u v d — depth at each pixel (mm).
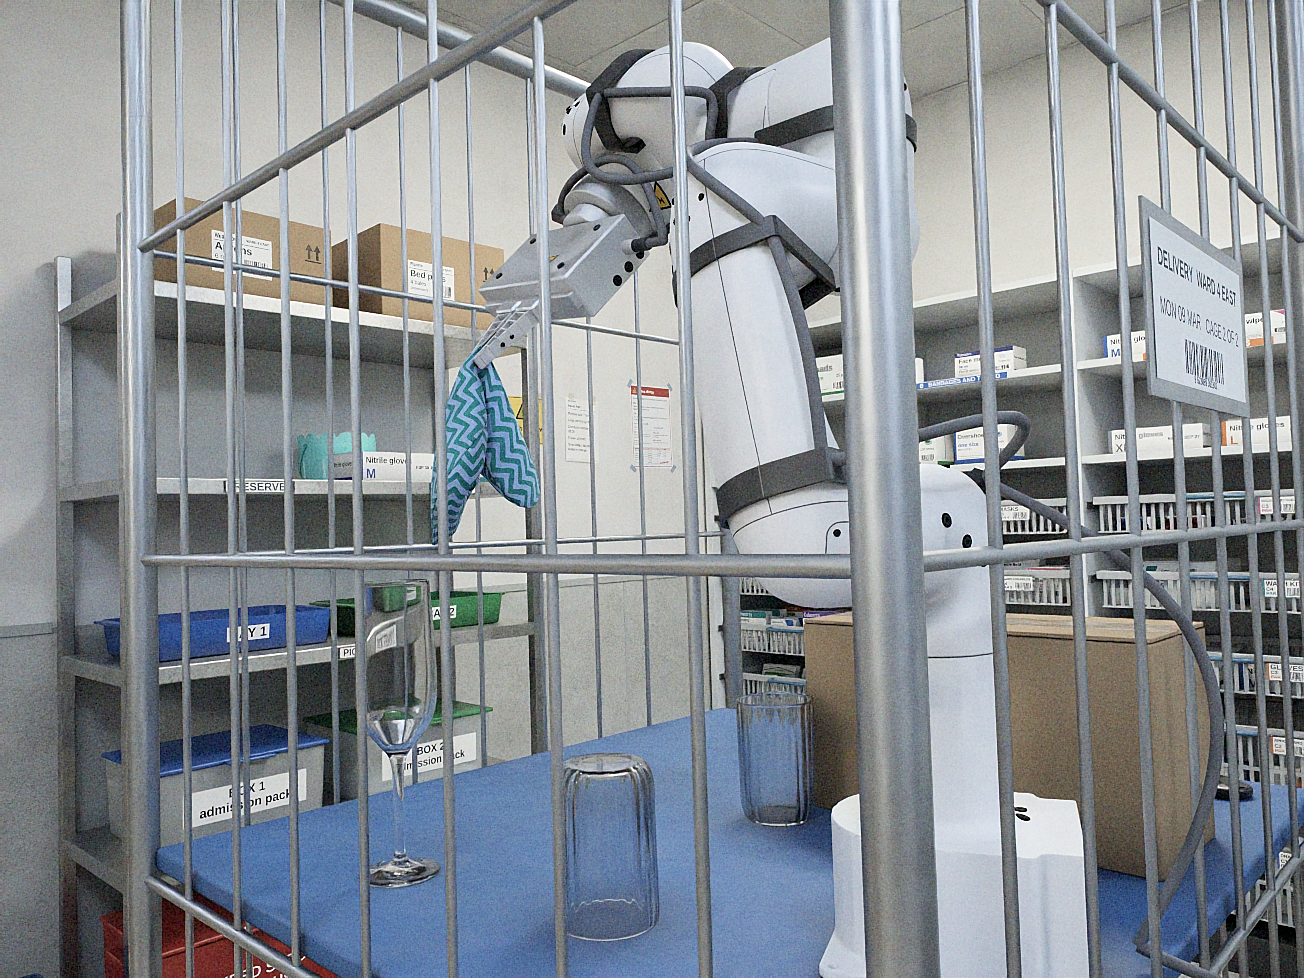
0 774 1999
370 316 2191
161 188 2287
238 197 683
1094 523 2751
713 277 527
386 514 2679
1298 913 750
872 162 321
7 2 2075
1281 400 2735
